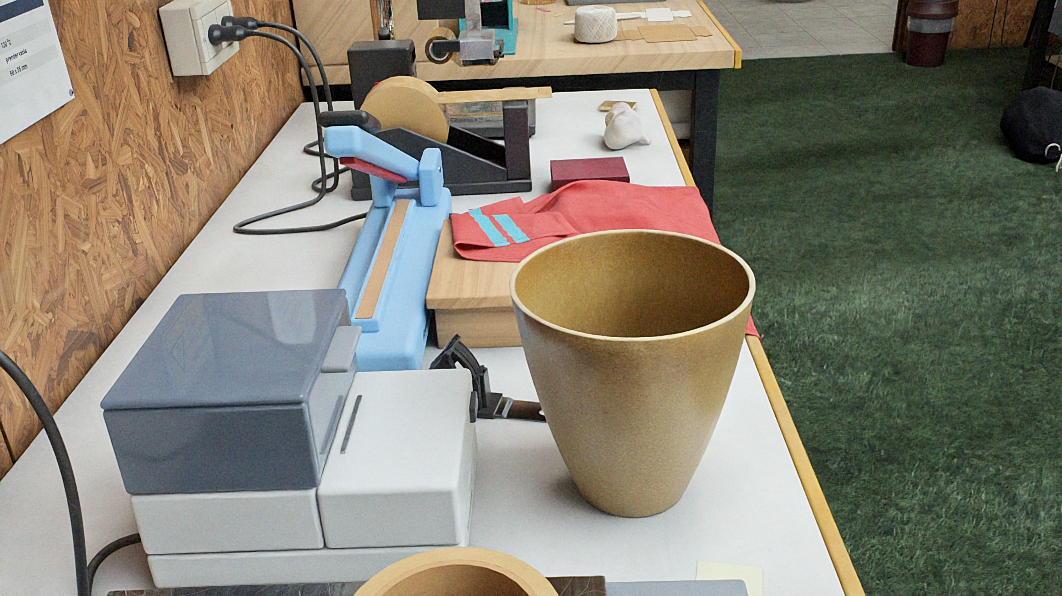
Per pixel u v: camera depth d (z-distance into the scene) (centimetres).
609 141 125.5
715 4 639.7
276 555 56.4
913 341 242.4
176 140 103.9
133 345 85.4
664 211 102.7
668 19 175.0
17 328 72.3
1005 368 228.7
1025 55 481.6
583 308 65.4
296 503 54.5
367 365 74.2
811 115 412.0
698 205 106.4
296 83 153.9
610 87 158.2
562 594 48.3
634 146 128.0
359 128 70.8
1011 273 271.8
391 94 110.8
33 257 74.8
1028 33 492.7
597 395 54.1
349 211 111.7
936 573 170.3
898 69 469.9
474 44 131.4
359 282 84.5
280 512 54.8
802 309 258.9
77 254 81.6
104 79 87.8
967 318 250.9
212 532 55.5
